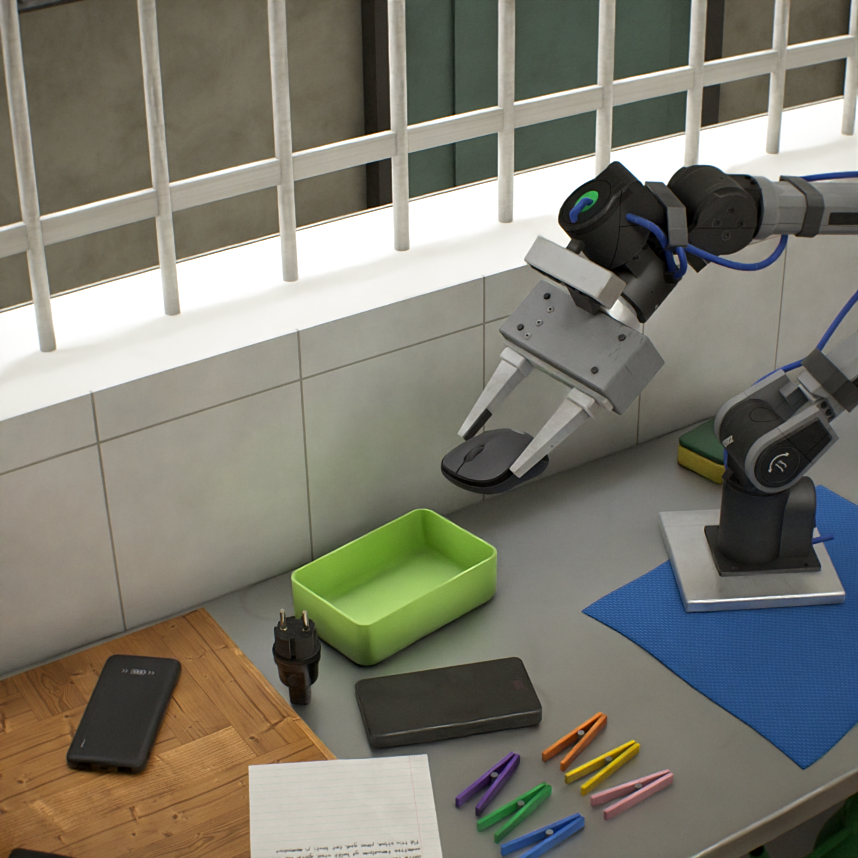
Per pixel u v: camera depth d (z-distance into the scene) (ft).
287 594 5.095
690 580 5.060
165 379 4.638
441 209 5.586
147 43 4.465
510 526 5.408
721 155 6.027
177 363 4.657
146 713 4.535
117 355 4.704
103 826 4.206
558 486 5.613
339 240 5.372
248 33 11.202
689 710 4.606
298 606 4.909
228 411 4.811
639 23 12.923
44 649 4.813
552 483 5.629
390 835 4.185
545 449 4.399
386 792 4.328
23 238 4.531
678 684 4.705
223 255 5.285
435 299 5.058
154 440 4.709
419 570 5.184
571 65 12.739
